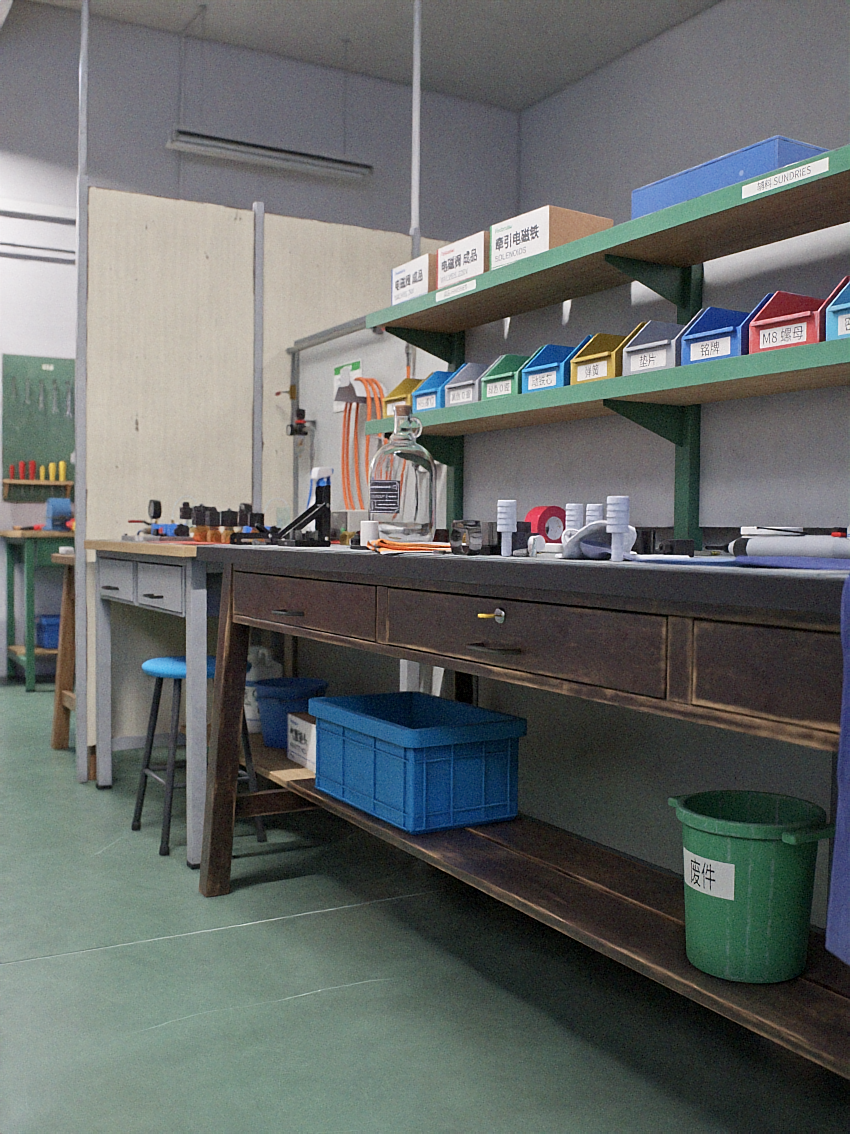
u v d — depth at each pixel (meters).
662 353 1.816
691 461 2.073
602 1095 1.625
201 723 2.704
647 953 1.549
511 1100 1.610
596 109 6.977
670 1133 1.518
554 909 1.732
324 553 1.936
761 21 5.764
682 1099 1.612
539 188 7.524
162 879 2.626
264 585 2.285
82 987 1.991
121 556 3.240
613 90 6.829
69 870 2.681
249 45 6.665
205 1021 1.862
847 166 1.466
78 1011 1.890
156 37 6.423
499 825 2.231
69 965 2.092
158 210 3.667
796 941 1.445
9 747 4.176
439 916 2.398
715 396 1.929
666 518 2.166
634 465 2.247
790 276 1.886
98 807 3.298
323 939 2.253
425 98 7.338
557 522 2.279
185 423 3.745
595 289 2.269
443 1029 1.845
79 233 3.534
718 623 1.170
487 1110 1.581
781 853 1.419
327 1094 1.622
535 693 2.651
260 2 6.103
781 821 1.567
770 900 1.424
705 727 2.157
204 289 3.758
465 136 7.504
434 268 2.517
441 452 2.802
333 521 3.044
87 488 3.590
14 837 2.958
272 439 3.904
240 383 3.836
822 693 1.051
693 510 2.081
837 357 1.488
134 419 3.657
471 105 7.518
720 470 2.038
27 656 5.575
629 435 2.259
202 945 2.209
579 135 7.133
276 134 6.824
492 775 2.236
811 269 1.846
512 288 2.271
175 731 2.861
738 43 5.911
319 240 3.962
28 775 3.708
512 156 7.701
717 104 6.060
